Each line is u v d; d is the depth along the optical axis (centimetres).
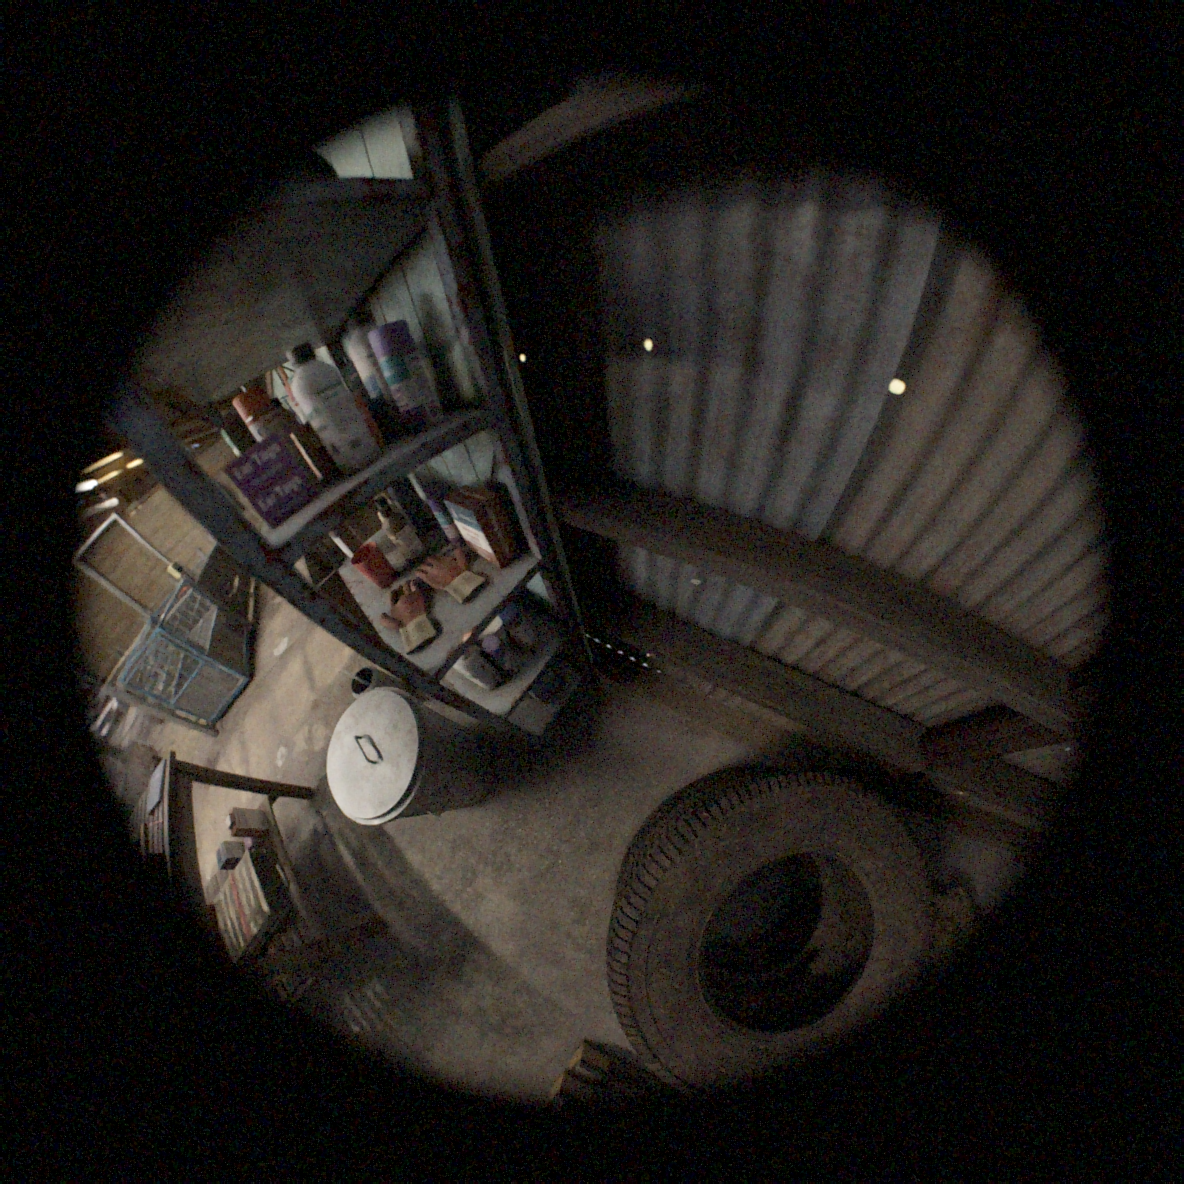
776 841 46.0
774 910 56.3
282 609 208.2
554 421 58.6
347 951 44.2
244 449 26.7
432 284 25.6
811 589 35.6
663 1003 24.1
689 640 81.2
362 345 26.7
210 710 109.8
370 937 48.8
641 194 16.5
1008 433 11.6
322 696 138.2
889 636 29.9
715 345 30.6
